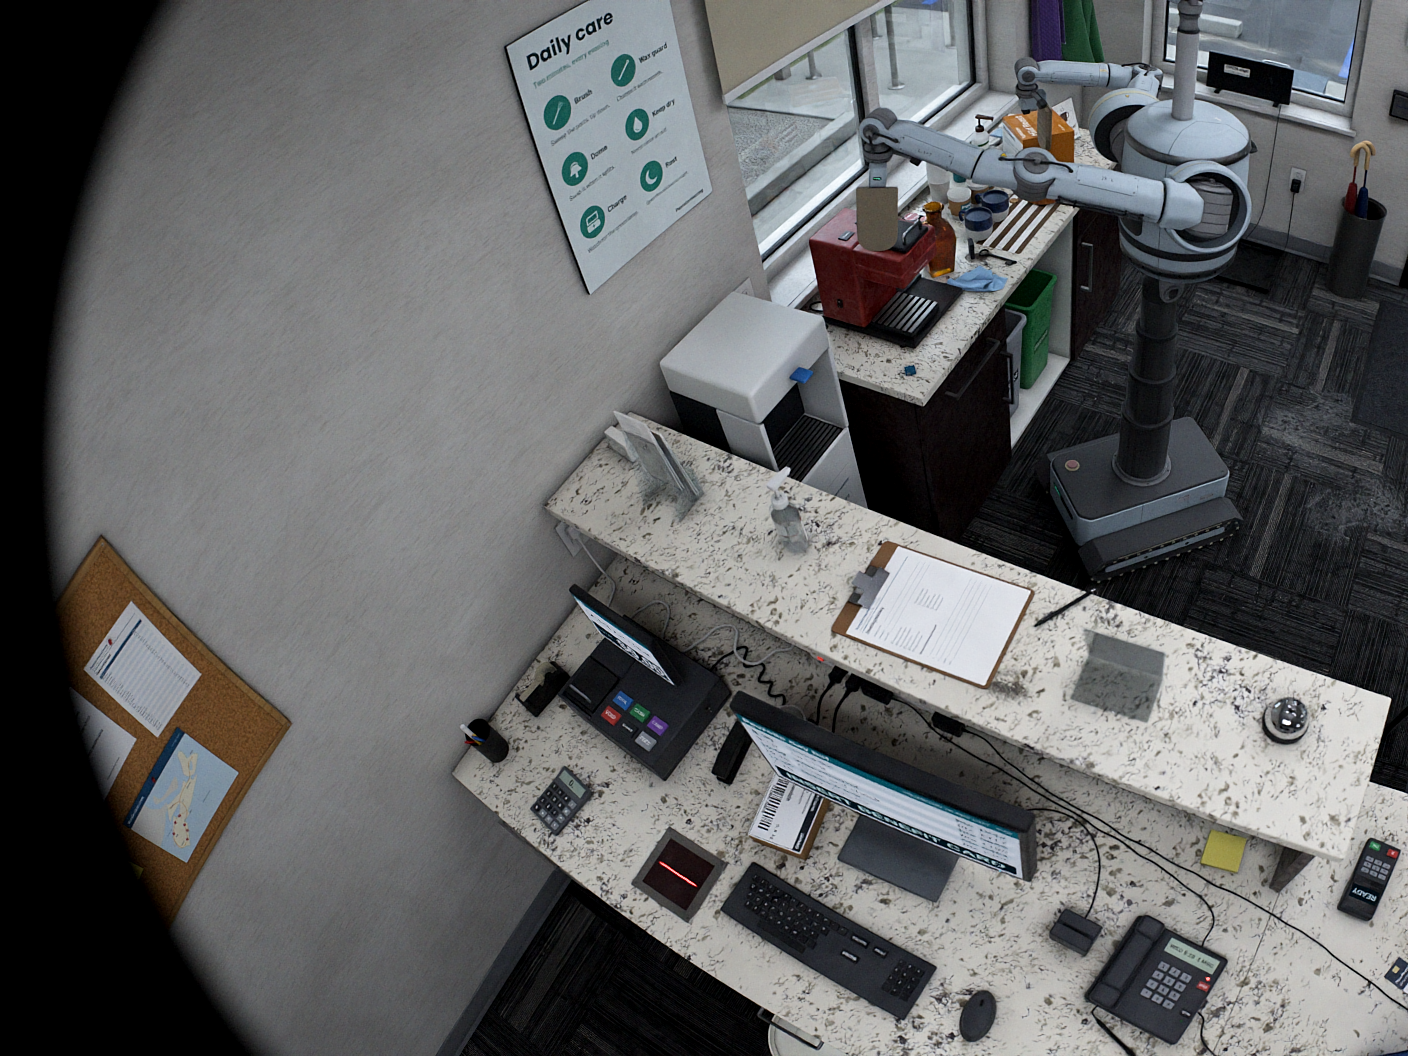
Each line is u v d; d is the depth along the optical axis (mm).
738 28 1842
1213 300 3914
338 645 1318
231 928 1016
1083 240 3127
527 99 1399
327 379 1184
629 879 1549
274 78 877
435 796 1636
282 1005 1125
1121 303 3903
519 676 1865
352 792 1381
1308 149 3740
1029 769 1742
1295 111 3667
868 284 2385
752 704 1383
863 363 2392
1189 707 1488
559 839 1594
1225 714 1475
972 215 2758
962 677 1535
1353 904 1479
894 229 2002
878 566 1699
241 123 851
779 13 1949
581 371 1822
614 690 1758
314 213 1055
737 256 2218
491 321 1529
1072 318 3343
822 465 2282
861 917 1525
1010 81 3393
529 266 1579
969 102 3352
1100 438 3177
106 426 746
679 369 1959
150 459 844
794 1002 1398
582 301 1757
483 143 1354
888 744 1782
